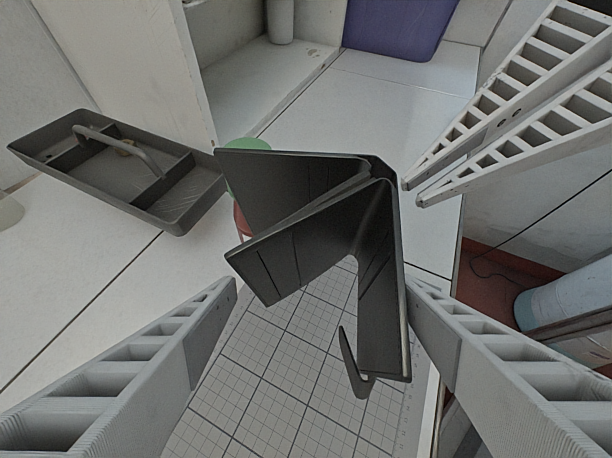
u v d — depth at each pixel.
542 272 1.314
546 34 0.112
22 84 0.350
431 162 0.119
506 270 1.378
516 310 1.208
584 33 0.108
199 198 0.260
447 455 0.804
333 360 0.253
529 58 0.115
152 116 0.389
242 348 0.257
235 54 0.664
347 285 0.301
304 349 0.258
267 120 0.506
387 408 0.230
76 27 0.322
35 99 0.367
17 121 0.359
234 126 0.466
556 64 0.107
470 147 0.122
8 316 0.273
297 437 0.217
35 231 0.339
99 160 0.331
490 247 1.345
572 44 0.106
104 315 0.276
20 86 0.349
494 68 0.817
